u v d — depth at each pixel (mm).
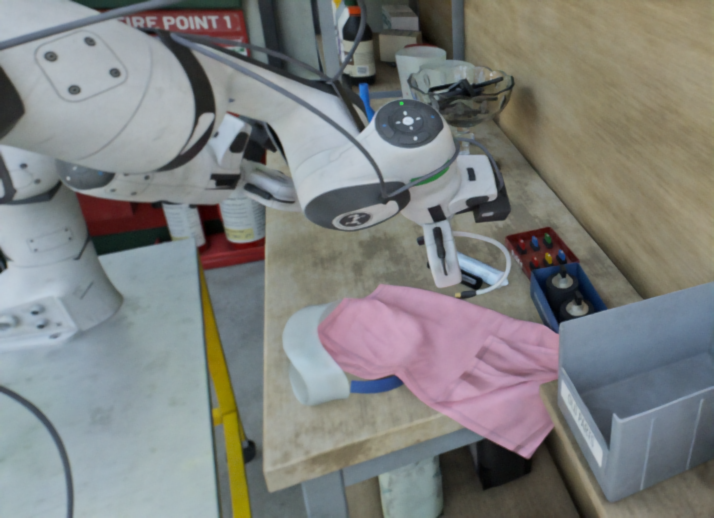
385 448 728
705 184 802
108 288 1100
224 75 517
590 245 1132
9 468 818
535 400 809
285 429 709
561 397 694
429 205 728
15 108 359
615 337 717
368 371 799
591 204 1148
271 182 850
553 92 1249
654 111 896
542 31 1260
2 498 781
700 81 782
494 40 1573
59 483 805
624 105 978
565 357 690
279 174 913
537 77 1322
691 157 824
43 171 899
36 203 934
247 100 601
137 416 910
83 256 1043
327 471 701
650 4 867
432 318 899
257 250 2400
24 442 854
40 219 964
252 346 2005
